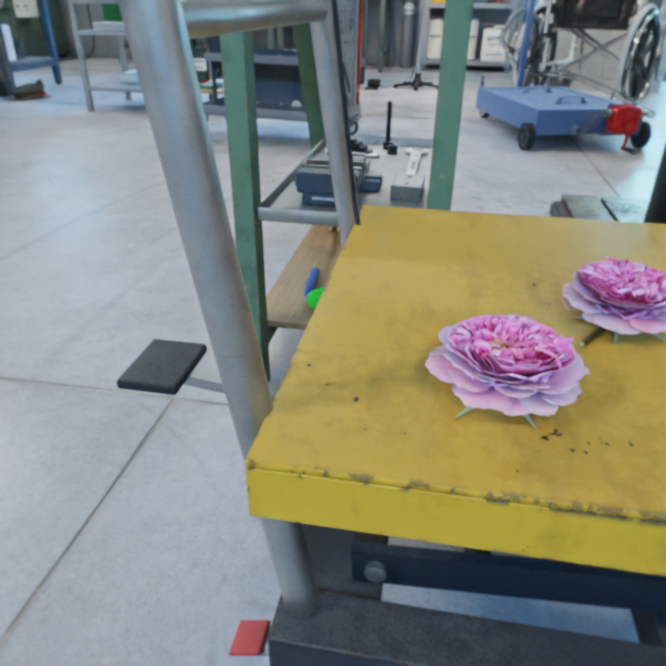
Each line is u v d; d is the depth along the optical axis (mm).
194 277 330
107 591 698
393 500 332
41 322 1272
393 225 695
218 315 336
